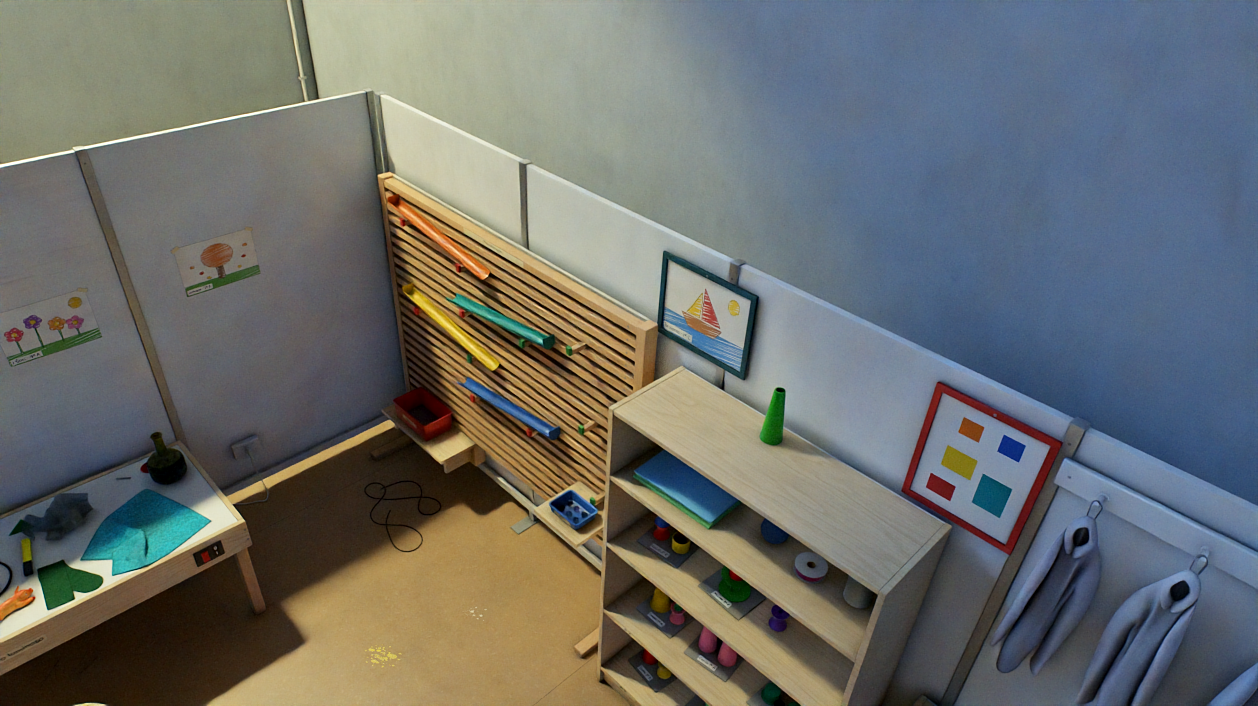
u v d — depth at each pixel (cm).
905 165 218.4
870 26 210.8
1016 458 187.8
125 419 327.4
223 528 302.2
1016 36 186.9
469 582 351.6
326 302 369.4
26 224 273.6
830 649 240.3
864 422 217.4
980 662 220.0
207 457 361.4
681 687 303.8
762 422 236.7
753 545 232.3
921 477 209.3
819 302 213.7
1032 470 186.0
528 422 326.7
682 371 255.7
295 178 333.2
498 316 315.9
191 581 345.6
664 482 247.5
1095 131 182.7
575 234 276.6
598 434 301.4
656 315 262.2
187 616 331.3
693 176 274.6
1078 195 190.3
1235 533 160.7
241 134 310.3
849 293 247.1
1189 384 188.5
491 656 322.4
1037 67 186.2
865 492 214.7
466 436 381.1
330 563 356.7
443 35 346.7
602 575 280.9
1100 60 176.8
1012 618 192.1
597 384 286.2
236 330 344.4
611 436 244.2
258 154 318.2
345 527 374.1
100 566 285.9
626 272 264.8
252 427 370.9
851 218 236.6
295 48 432.1
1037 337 210.2
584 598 347.3
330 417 399.9
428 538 370.8
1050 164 192.1
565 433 316.7
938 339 231.1
